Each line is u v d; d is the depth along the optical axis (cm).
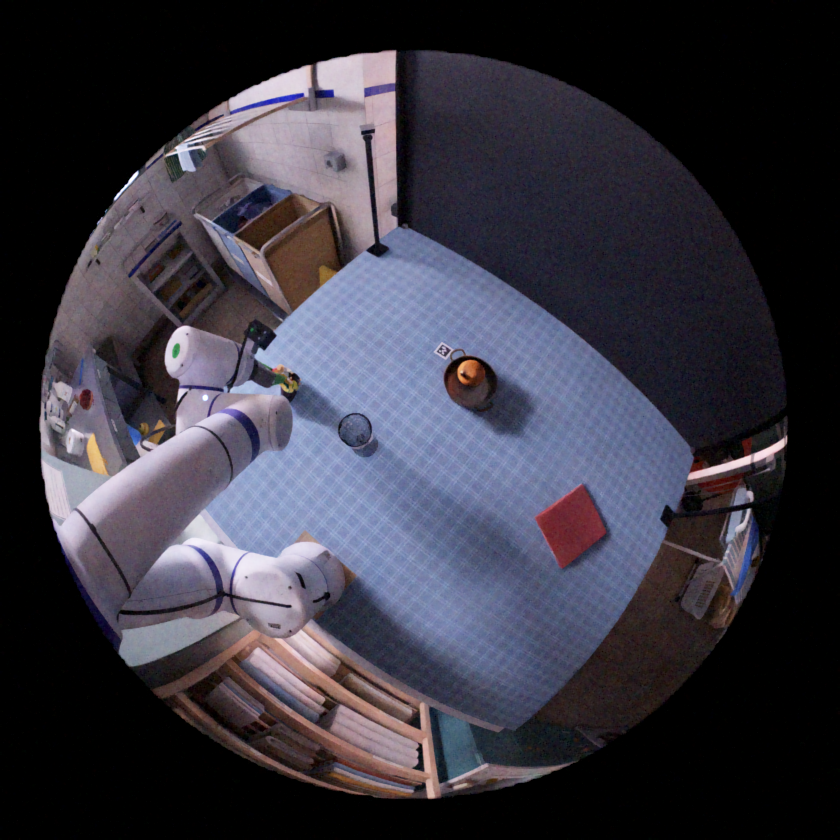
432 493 82.9
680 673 115.4
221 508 79.9
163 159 71.2
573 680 134.0
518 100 36.7
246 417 43.0
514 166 58.6
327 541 78.9
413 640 72.1
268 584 49.0
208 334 49.2
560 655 69.8
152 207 107.1
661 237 45.8
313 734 57.4
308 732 57.5
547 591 75.8
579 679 133.8
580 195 53.9
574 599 74.8
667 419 89.6
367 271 101.5
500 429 87.7
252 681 64.6
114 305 133.0
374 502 82.0
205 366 48.4
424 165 75.2
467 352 93.7
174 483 25.3
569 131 38.2
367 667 69.5
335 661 122.2
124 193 62.7
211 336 49.8
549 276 85.2
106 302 123.1
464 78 35.6
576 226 63.2
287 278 129.3
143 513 19.8
